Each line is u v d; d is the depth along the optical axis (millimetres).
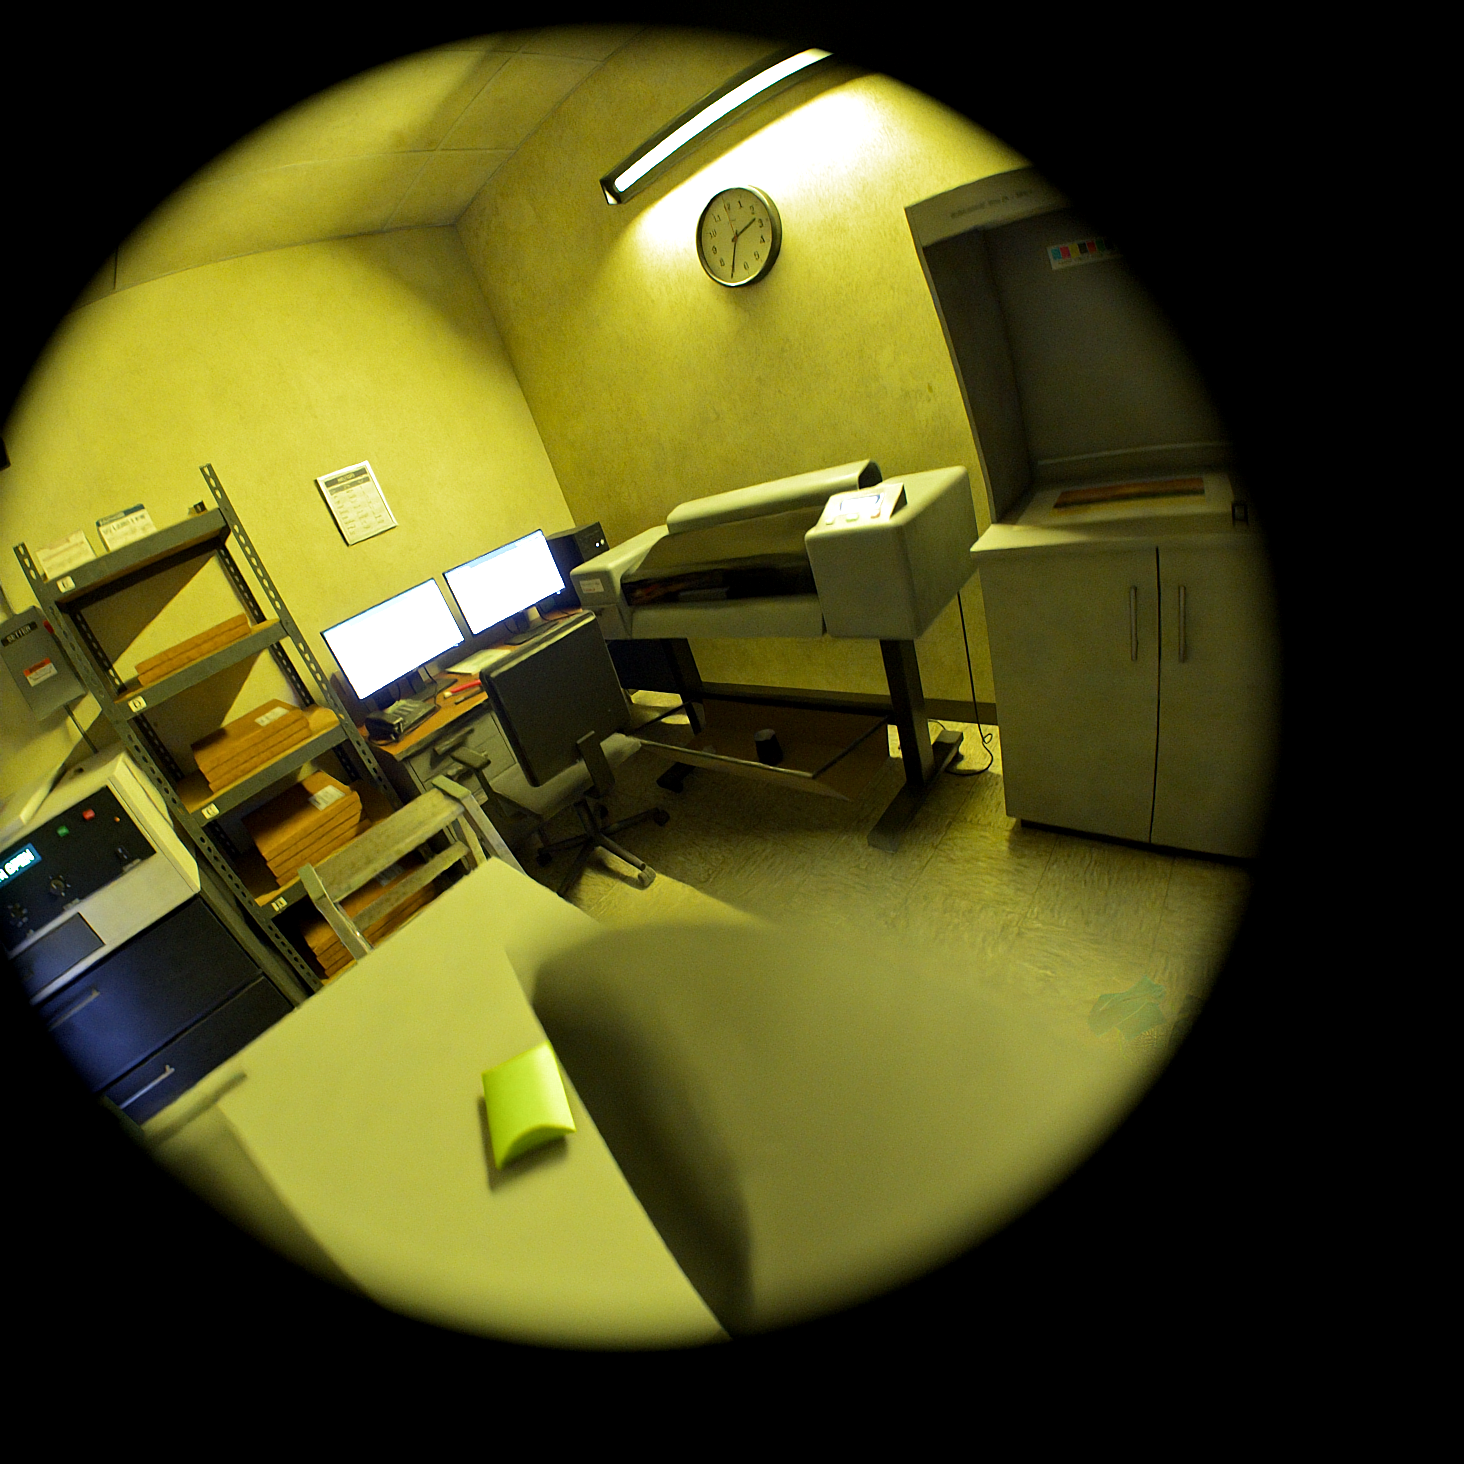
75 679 1814
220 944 1580
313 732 1991
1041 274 1291
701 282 2014
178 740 2142
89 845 1342
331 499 2443
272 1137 532
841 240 1622
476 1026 596
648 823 2361
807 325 1843
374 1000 683
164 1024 1476
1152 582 1063
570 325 2546
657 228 2008
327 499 2429
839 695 2563
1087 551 1116
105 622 1956
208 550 2150
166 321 1969
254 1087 604
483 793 2206
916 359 1667
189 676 1675
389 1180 458
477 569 2627
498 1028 584
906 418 1784
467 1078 539
